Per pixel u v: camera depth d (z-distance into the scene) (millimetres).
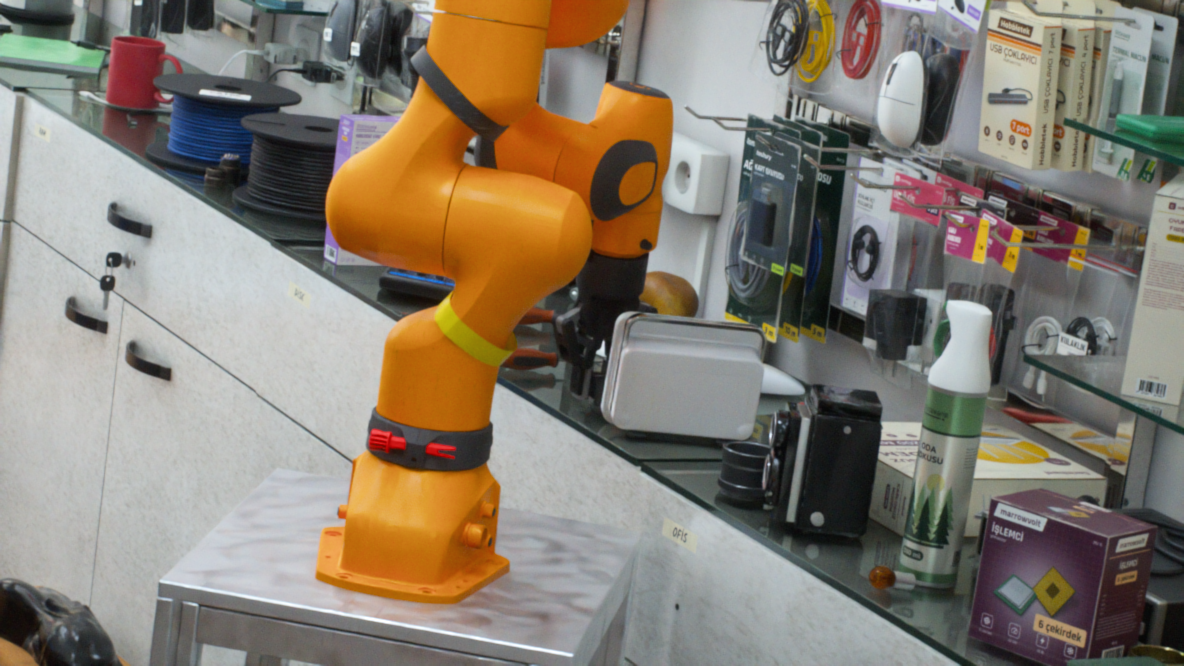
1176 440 3540
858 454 3418
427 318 3310
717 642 3481
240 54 5681
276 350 4460
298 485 3573
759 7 4263
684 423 3725
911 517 3305
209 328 4666
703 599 3507
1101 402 3650
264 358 4493
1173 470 3543
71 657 4648
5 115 5362
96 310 5039
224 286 4623
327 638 3184
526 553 3446
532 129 3651
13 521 5337
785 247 3905
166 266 4805
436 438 3298
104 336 5009
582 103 4657
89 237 5068
